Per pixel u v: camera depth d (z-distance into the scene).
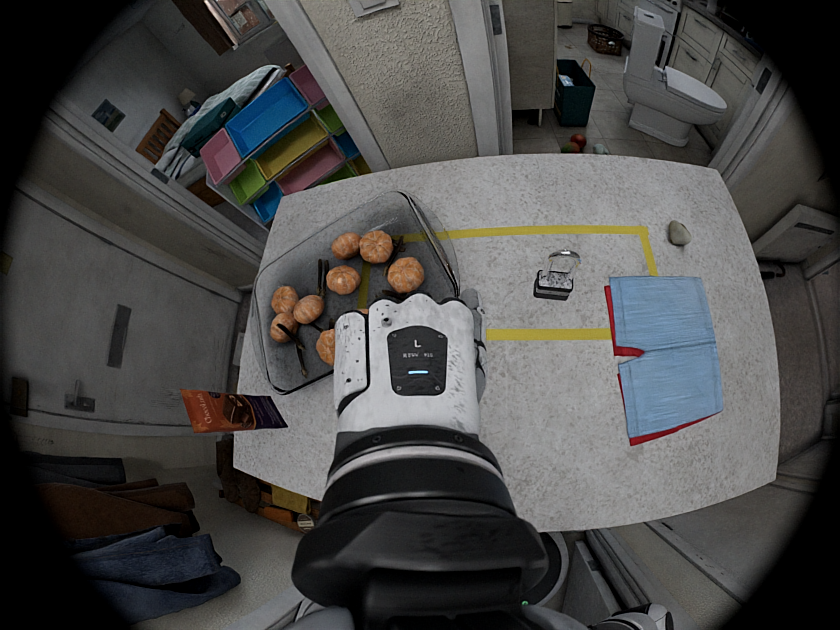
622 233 0.400
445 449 0.071
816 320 0.622
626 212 0.407
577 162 0.459
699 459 0.267
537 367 0.384
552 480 0.332
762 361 0.261
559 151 1.406
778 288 0.801
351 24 0.340
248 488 0.811
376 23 0.343
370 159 0.701
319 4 0.287
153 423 0.982
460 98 0.522
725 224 0.340
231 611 0.305
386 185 0.556
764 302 0.281
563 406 0.358
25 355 0.342
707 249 0.345
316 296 0.472
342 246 0.459
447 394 0.114
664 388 0.316
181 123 2.399
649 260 0.375
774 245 0.630
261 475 0.444
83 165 0.426
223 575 0.374
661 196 0.395
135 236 0.931
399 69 0.451
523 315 0.410
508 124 0.682
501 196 0.478
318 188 0.614
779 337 0.748
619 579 0.461
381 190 0.555
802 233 0.468
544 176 0.468
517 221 0.456
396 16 0.331
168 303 1.161
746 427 0.246
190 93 2.207
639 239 0.389
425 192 0.523
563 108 1.315
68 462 0.347
